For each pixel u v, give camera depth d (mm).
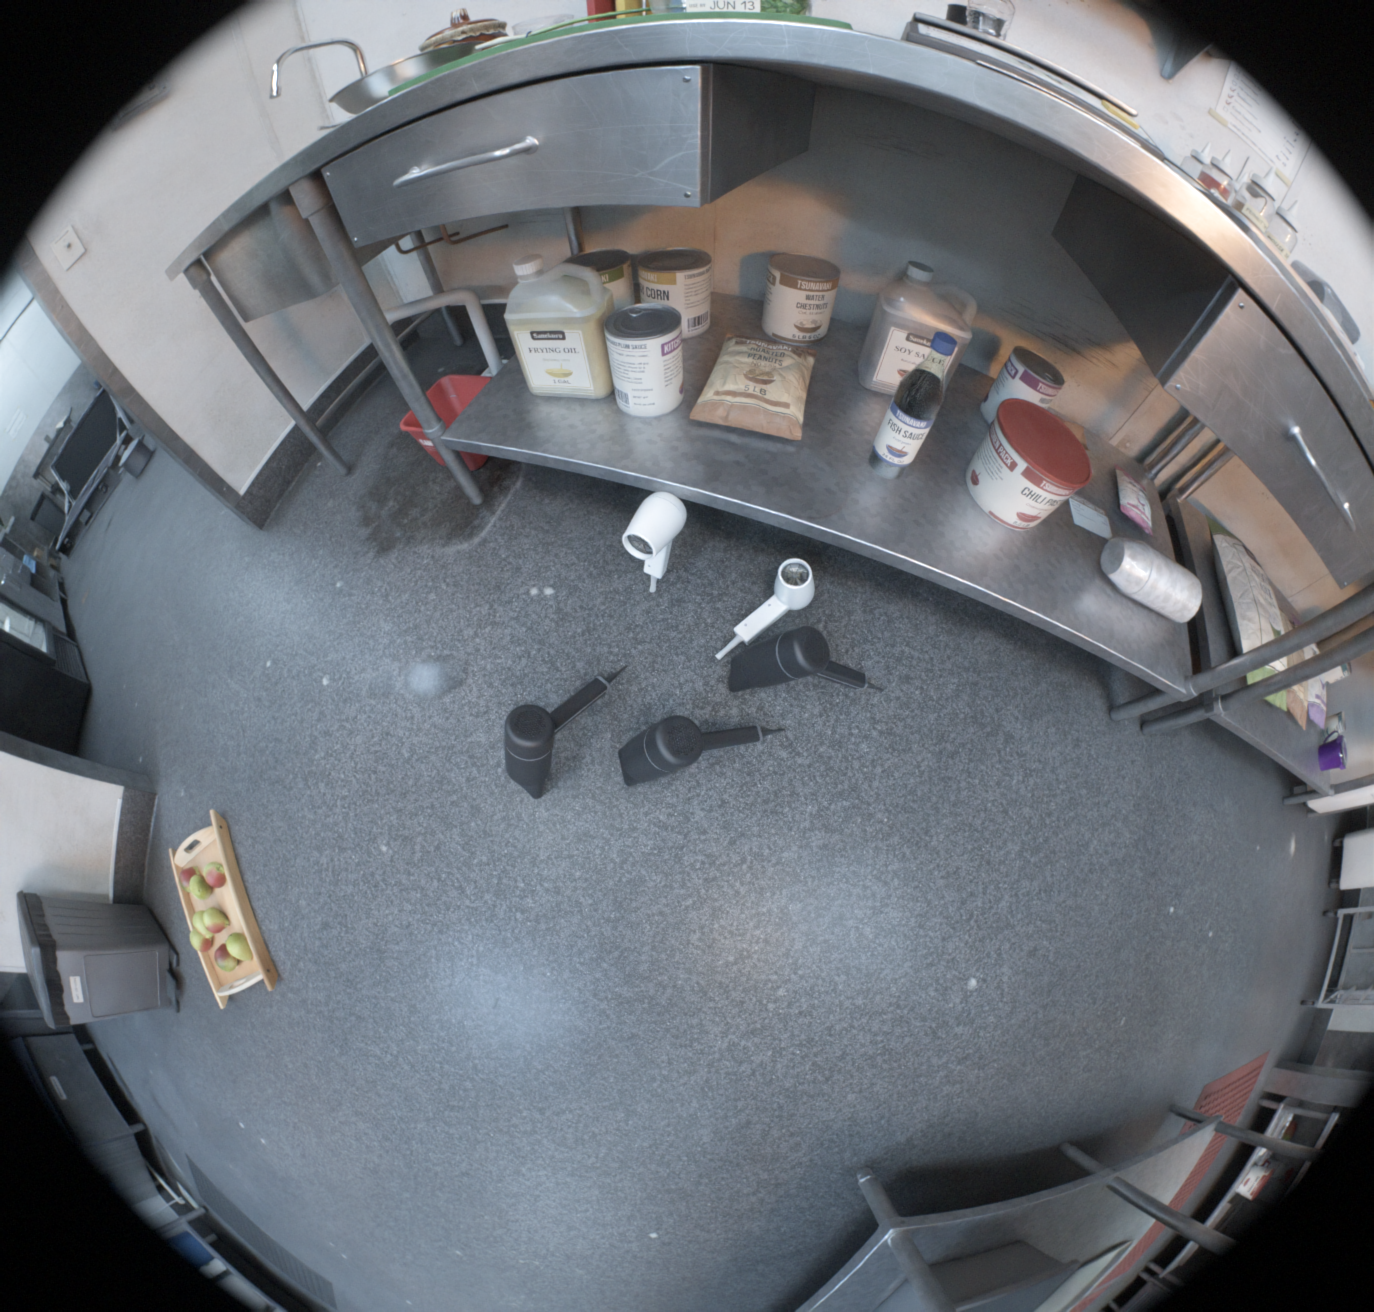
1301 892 535
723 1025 649
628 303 805
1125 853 724
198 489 1132
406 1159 448
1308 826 633
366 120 139
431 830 758
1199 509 804
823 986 673
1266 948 503
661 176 243
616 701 853
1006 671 879
